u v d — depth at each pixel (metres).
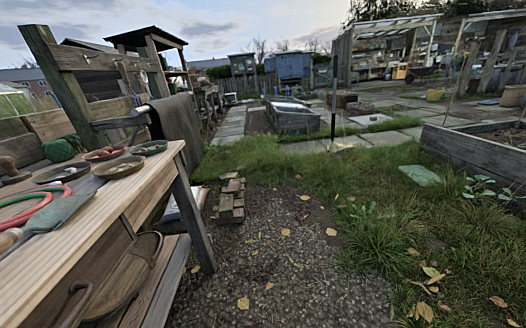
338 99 4.807
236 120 4.862
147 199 0.581
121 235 0.461
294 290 0.987
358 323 0.835
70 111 0.874
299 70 8.361
